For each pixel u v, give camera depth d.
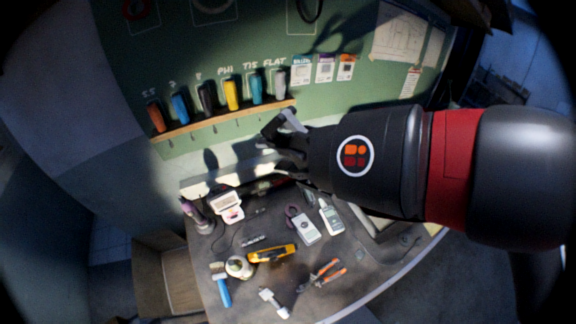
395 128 0.070
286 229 0.673
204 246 0.620
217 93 0.494
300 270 0.560
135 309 0.927
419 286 1.060
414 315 0.883
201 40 0.356
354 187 0.090
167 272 0.847
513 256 0.072
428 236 0.592
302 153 0.187
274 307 0.454
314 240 0.609
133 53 0.293
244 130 0.643
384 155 0.073
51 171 0.337
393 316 0.928
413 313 0.899
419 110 0.066
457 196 0.060
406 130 0.065
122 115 0.405
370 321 0.932
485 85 1.750
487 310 0.587
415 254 0.550
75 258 0.958
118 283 1.061
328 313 0.446
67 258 0.843
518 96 1.141
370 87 0.713
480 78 1.830
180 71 0.395
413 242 0.587
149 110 0.391
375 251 0.586
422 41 0.574
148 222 0.820
